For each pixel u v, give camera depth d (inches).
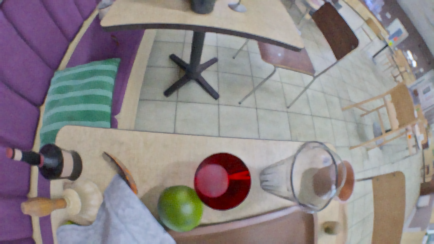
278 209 11.16
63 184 8.69
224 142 12.07
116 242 6.33
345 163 10.91
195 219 7.88
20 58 10.97
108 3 25.20
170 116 42.36
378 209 16.54
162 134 11.44
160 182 10.42
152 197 10.00
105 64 20.69
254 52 55.41
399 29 147.00
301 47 18.02
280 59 32.27
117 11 14.81
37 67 15.44
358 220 42.42
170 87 43.25
